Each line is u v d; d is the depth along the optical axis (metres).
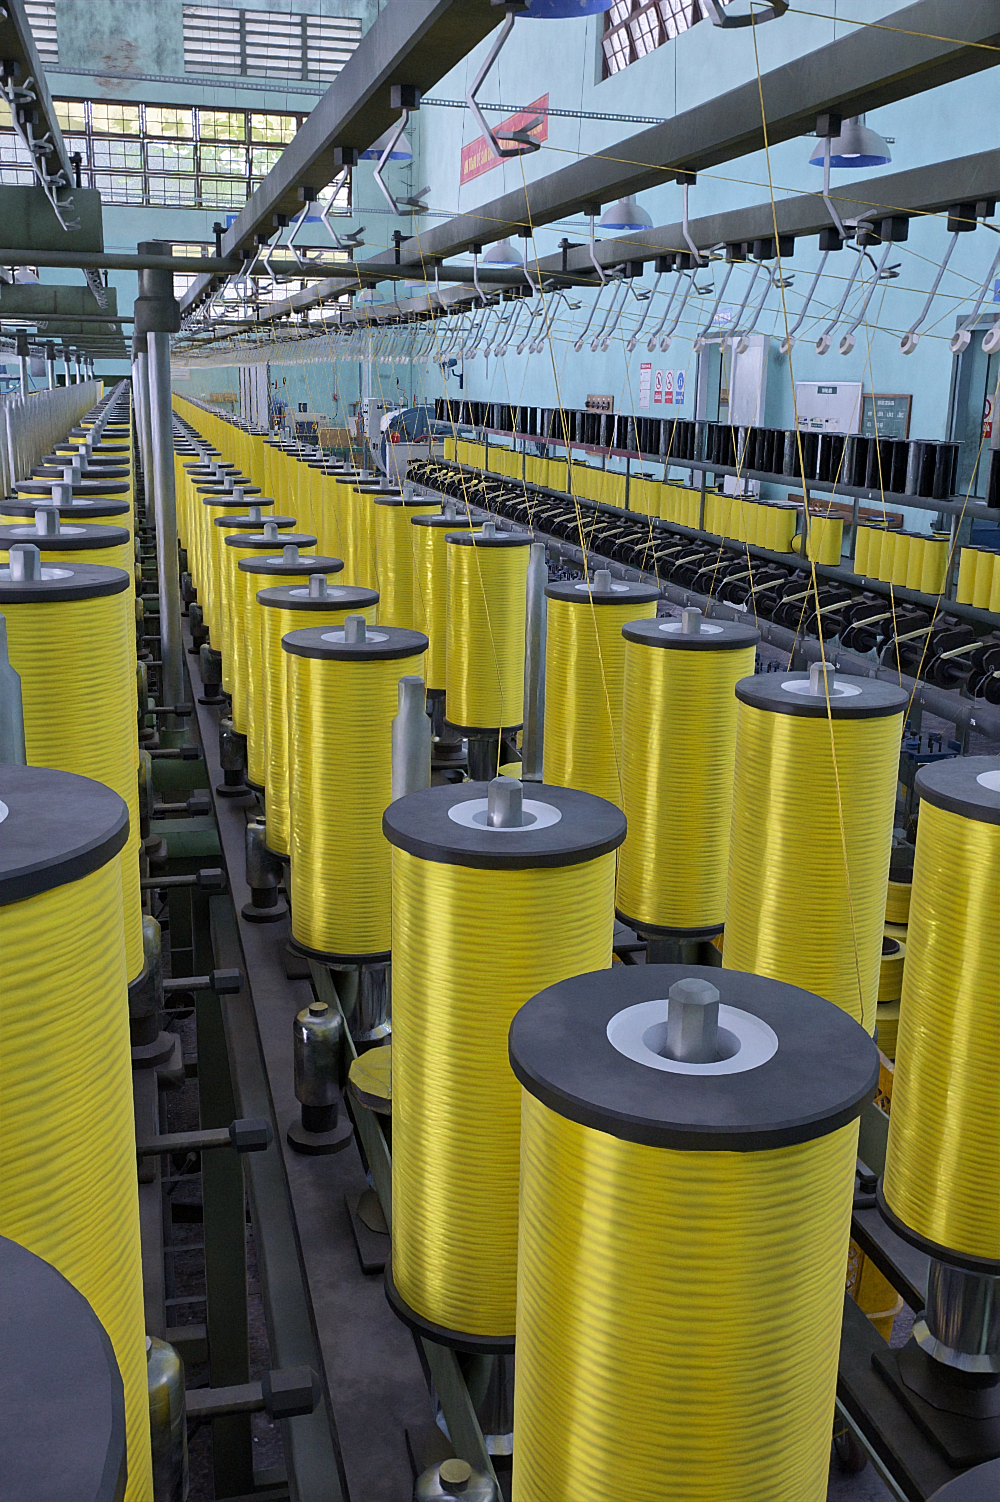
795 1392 0.307
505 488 9.390
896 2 8.929
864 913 0.680
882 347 9.276
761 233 1.091
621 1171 0.290
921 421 8.858
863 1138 0.703
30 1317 0.126
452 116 20.912
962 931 0.514
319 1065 0.749
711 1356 0.296
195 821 1.630
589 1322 0.303
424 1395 0.581
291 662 0.780
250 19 22.845
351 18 23.203
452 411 11.533
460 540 1.291
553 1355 0.313
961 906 0.512
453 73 20.726
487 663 1.314
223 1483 1.832
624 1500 0.308
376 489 1.832
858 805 0.662
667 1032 0.317
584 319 15.301
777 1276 0.295
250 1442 1.827
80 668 0.566
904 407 9.022
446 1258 0.483
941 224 8.546
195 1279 2.924
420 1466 0.536
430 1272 0.488
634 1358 0.299
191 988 0.784
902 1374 0.589
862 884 0.675
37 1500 0.106
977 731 3.821
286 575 1.078
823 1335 0.310
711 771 0.829
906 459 4.797
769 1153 0.286
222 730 1.385
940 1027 0.527
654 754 0.832
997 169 0.794
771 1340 0.299
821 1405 0.316
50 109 1.048
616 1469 0.308
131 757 0.605
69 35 22.271
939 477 4.553
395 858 0.470
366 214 24.004
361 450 22.569
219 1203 1.731
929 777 0.532
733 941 0.705
